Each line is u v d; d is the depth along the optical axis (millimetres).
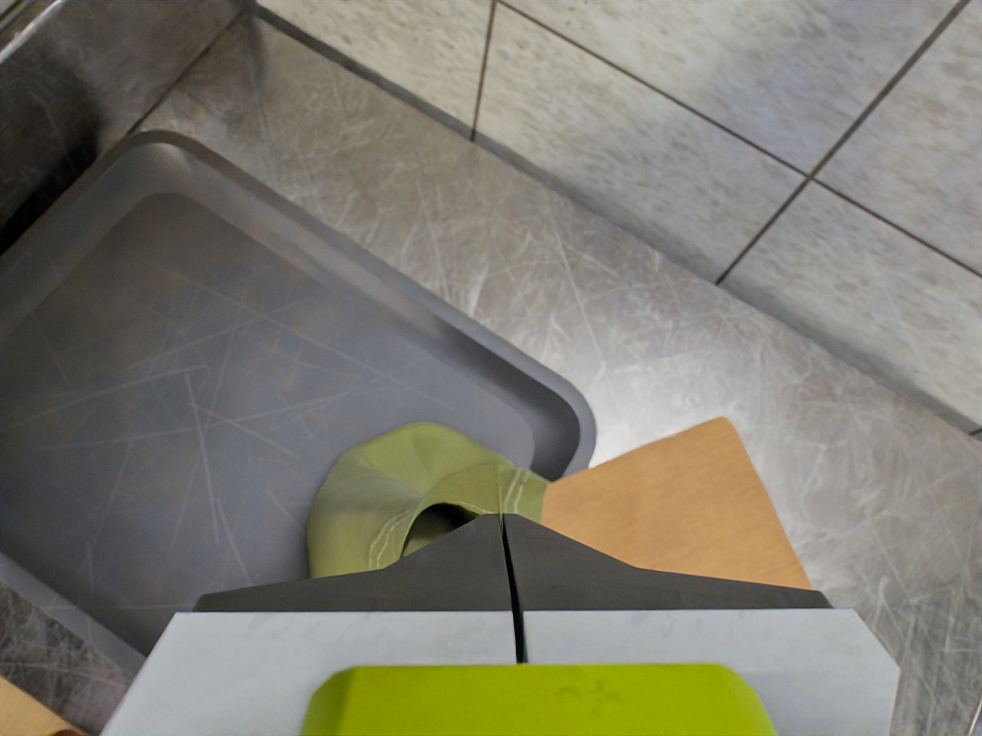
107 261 512
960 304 469
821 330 561
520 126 551
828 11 363
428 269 539
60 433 475
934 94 368
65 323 497
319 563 359
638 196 546
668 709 59
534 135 551
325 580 107
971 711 486
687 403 529
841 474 525
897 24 350
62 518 461
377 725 58
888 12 348
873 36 361
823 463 526
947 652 496
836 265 498
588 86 484
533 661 84
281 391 498
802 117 419
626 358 534
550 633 89
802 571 497
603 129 509
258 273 521
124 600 449
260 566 465
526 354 506
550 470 495
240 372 499
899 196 428
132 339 498
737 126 448
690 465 505
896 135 398
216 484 476
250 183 522
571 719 58
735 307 555
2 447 469
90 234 514
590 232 561
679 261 583
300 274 524
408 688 61
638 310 546
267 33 583
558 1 442
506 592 102
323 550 338
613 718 58
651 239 579
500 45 495
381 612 93
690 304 552
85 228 512
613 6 425
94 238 515
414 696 61
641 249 561
